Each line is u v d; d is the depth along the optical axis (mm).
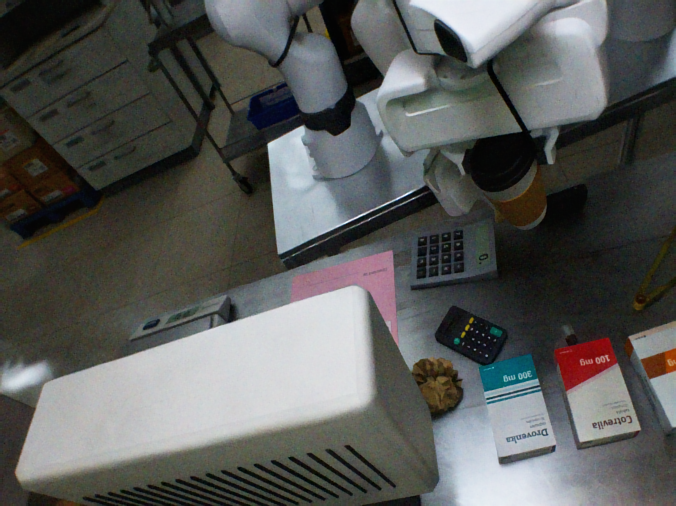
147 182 3030
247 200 2486
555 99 309
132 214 2878
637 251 611
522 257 669
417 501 537
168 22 1935
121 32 2351
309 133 834
